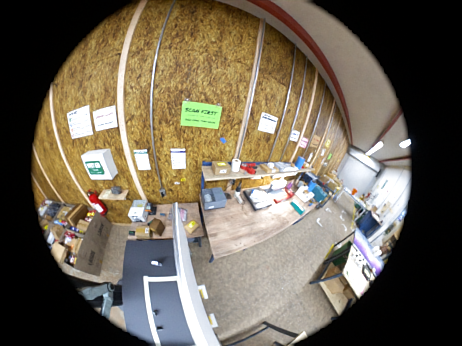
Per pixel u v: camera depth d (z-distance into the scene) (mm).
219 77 656
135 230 750
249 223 969
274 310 407
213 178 842
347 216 1865
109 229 955
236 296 681
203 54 498
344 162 4200
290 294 574
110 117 499
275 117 1026
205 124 864
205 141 958
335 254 848
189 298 148
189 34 347
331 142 2000
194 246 1317
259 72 689
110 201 895
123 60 280
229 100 800
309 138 1467
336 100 1118
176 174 1051
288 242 1460
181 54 451
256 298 632
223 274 979
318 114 1197
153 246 635
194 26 301
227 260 1185
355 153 3170
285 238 1548
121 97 455
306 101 1004
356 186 3184
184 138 875
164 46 359
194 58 503
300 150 1550
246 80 720
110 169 647
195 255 1187
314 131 1416
